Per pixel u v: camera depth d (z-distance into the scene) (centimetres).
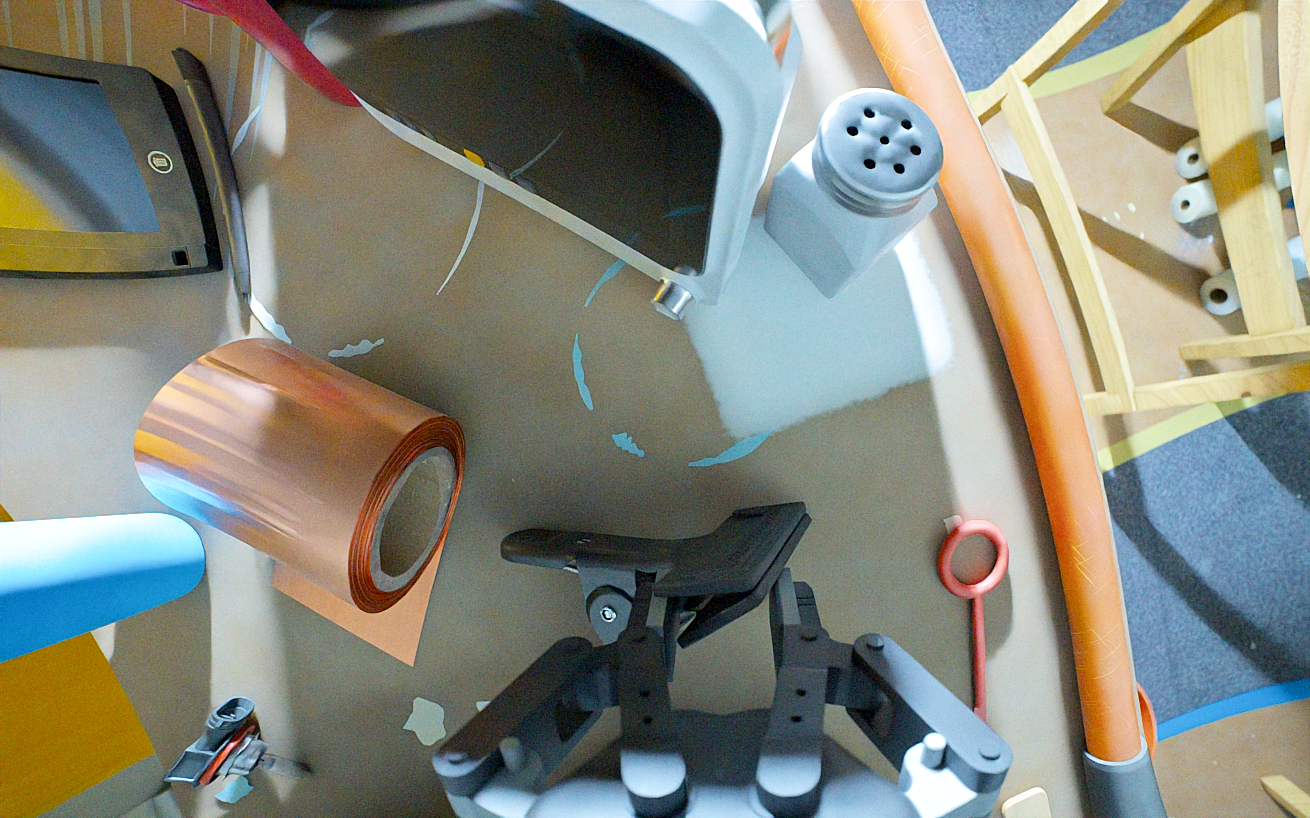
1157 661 109.3
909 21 20.7
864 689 15.1
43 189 24.0
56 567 20.3
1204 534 106.6
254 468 16.9
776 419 25.3
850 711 15.7
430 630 26.4
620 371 25.3
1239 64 74.4
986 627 26.2
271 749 27.2
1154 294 102.0
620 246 22.9
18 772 42.2
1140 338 102.9
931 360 25.0
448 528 25.8
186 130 24.1
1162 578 107.5
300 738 27.1
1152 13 97.2
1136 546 106.9
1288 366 58.3
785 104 16.7
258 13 18.9
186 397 17.0
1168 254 101.2
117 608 22.3
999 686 26.5
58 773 45.6
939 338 24.9
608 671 15.3
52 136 23.8
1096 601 23.1
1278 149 99.3
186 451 16.9
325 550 17.2
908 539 25.9
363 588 18.8
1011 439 25.4
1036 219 101.1
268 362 18.8
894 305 24.8
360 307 25.0
